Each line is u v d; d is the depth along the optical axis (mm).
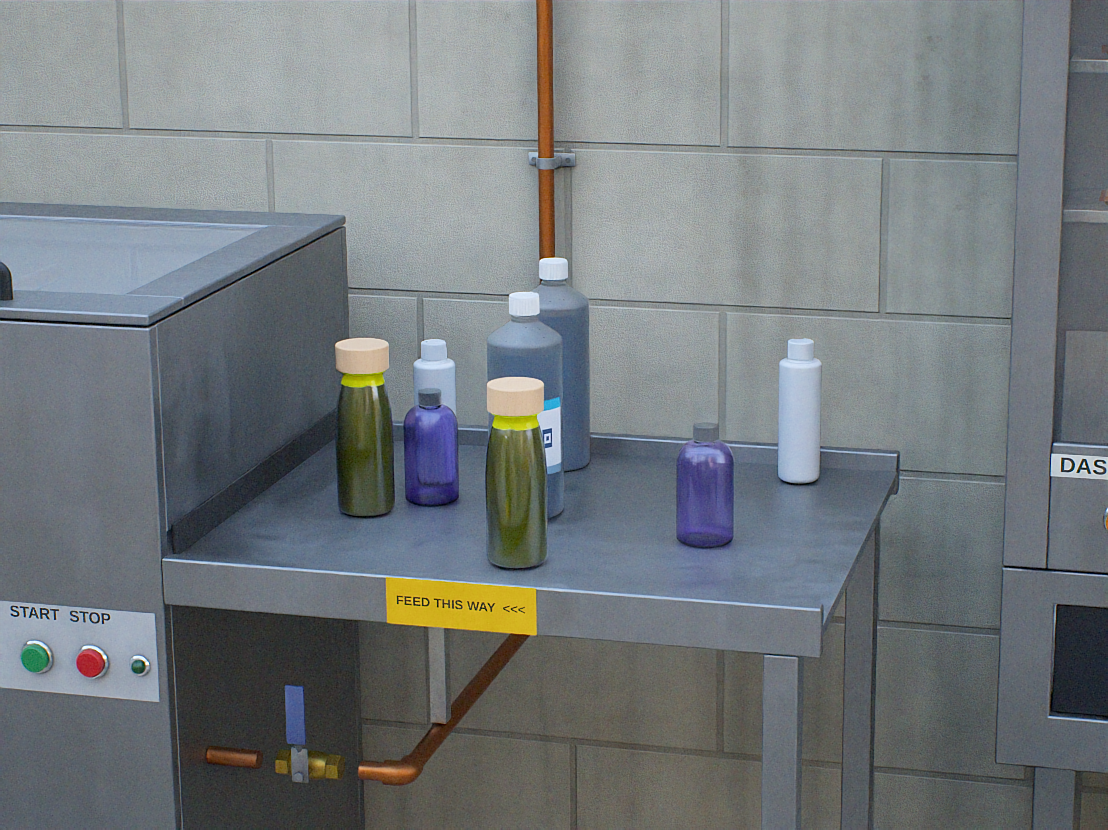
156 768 2661
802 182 3072
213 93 3247
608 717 3322
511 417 2576
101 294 2632
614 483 2930
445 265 3222
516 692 3348
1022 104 2664
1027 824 3205
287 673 2981
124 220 3073
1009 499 2777
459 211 3198
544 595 2492
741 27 3044
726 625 2449
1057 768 2843
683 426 3192
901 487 3136
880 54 3008
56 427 2590
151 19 3243
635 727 3315
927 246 3051
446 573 2608
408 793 3430
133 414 2562
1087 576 2777
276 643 2939
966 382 3081
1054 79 2649
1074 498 2757
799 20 3023
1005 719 2844
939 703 3195
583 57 3105
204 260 2809
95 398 2569
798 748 2475
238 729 2837
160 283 2685
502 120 3153
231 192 3275
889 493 2900
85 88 3292
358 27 3172
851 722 3042
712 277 3132
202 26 3227
